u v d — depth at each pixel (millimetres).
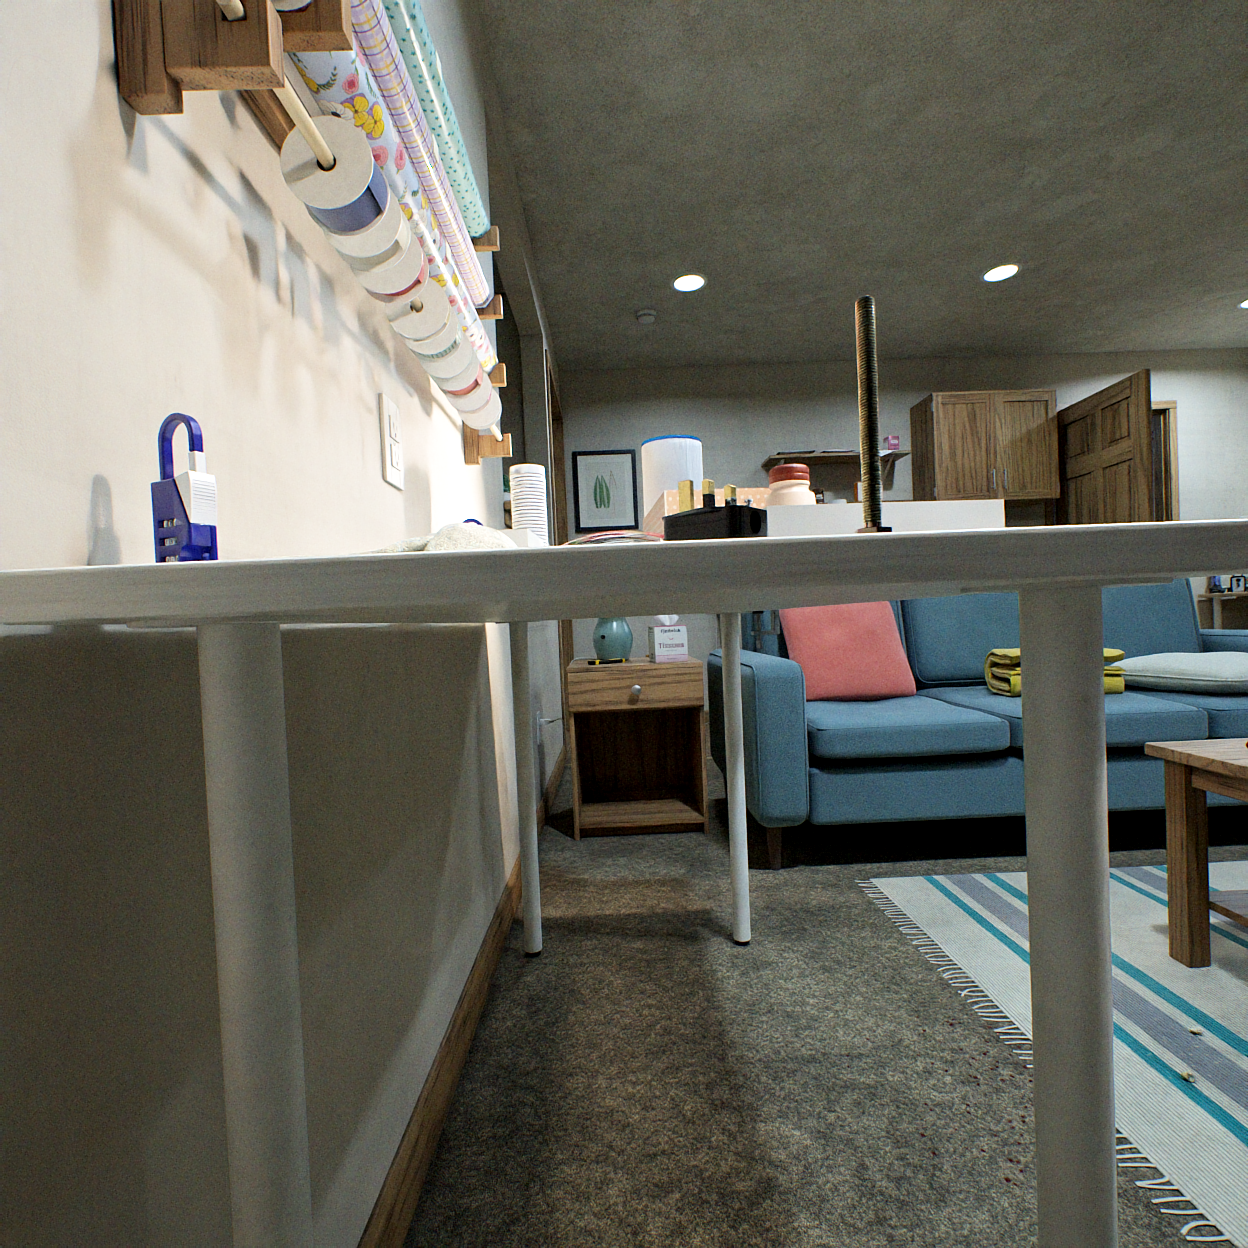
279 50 415
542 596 297
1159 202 2799
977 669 2375
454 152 1015
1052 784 361
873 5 1833
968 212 2817
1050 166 2541
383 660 824
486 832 1402
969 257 3181
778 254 3085
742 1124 932
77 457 361
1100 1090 359
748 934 1435
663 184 2554
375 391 838
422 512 1025
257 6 403
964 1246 741
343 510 720
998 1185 817
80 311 368
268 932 354
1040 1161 381
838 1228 769
